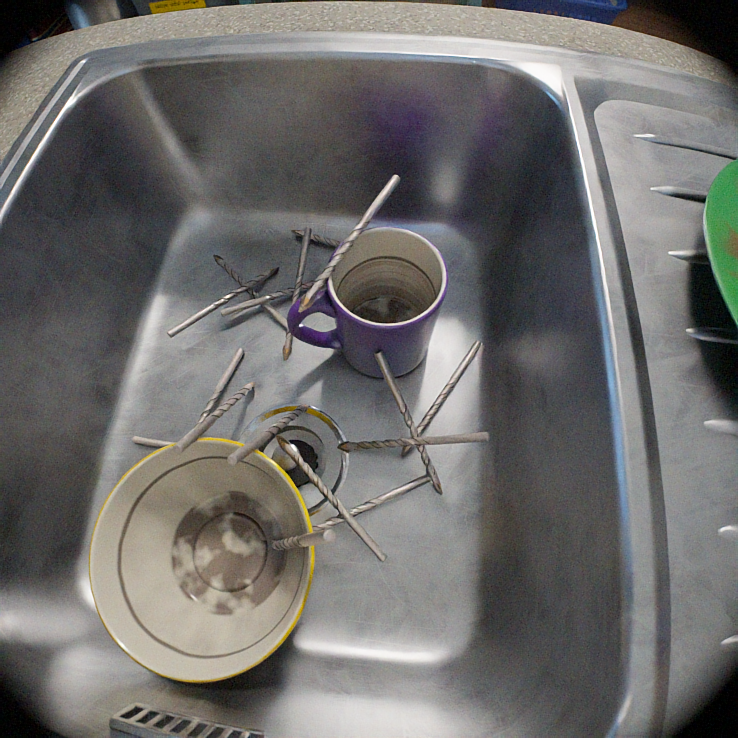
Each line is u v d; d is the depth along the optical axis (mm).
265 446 348
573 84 247
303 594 224
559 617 190
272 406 344
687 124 244
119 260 341
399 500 313
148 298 375
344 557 299
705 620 142
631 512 153
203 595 279
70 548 293
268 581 282
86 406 313
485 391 334
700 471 164
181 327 342
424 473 319
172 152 347
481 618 273
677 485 162
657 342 186
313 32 273
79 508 303
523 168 300
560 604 191
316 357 359
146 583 262
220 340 368
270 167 361
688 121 245
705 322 190
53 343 277
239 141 337
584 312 202
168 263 394
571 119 234
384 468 322
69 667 200
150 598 257
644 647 135
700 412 173
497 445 310
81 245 295
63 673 190
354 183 369
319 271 391
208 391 350
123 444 333
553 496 217
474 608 280
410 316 362
